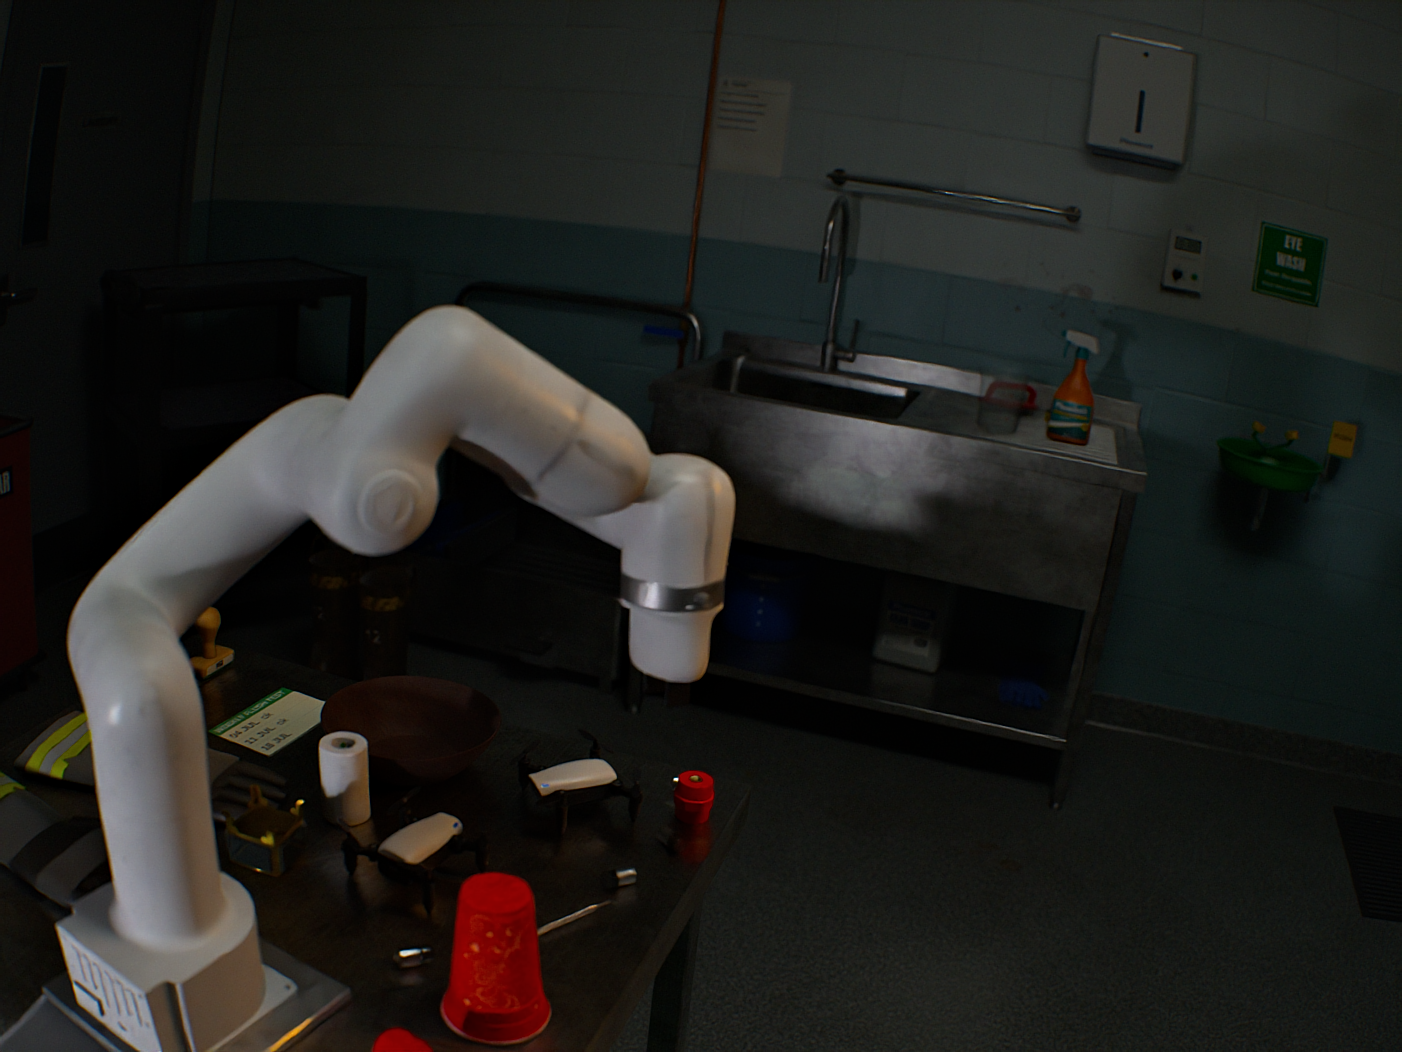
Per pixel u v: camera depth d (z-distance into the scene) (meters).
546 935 0.941
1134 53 2.817
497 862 1.029
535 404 0.755
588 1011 0.860
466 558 3.496
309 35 3.555
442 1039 0.805
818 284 3.376
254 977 0.763
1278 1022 2.206
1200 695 3.416
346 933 0.901
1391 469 3.046
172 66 3.399
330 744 1.031
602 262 3.533
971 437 2.775
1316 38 2.727
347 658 3.072
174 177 3.618
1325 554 3.180
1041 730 2.988
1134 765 3.295
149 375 2.851
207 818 0.723
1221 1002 2.276
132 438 2.997
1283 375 3.070
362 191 3.678
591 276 3.556
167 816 0.687
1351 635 3.223
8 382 3.093
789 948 2.376
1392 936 2.507
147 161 3.452
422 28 3.447
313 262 3.809
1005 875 2.707
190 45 3.447
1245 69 2.830
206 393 3.398
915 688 3.149
